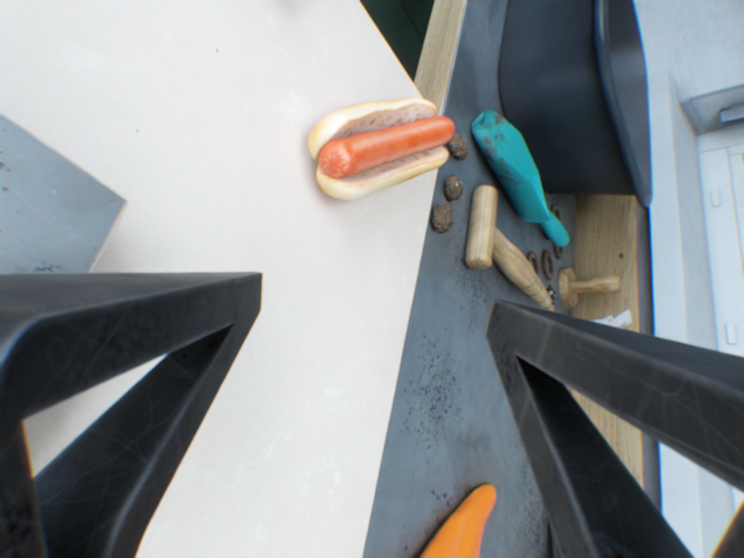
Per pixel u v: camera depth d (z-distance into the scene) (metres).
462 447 0.490
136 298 0.065
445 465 0.460
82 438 0.081
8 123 0.148
